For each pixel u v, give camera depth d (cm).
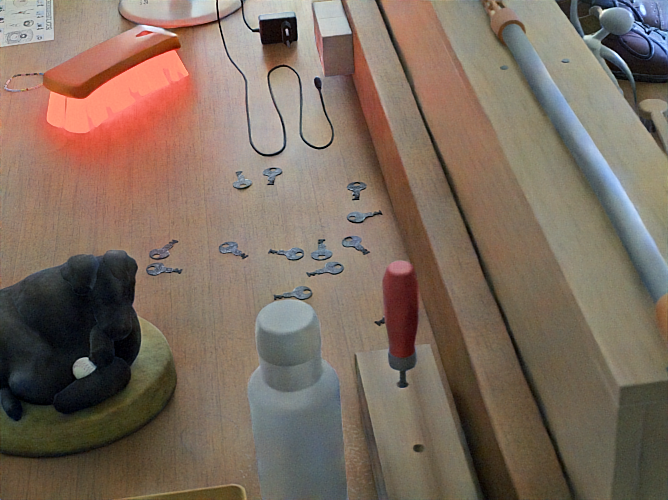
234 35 195.3
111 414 116.5
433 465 103.2
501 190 108.6
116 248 146.4
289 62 185.9
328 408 97.8
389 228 146.4
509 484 96.6
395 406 109.6
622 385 79.8
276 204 152.4
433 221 126.8
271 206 152.1
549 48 121.9
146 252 145.3
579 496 93.8
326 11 179.3
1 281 142.2
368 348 127.8
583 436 90.4
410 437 106.1
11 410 115.3
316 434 98.2
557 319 94.0
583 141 102.3
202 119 172.3
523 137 107.4
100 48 176.2
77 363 115.5
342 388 122.8
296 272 140.0
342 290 136.6
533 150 105.5
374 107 156.6
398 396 110.7
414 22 145.8
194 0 203.8
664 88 171.5
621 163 102.8
